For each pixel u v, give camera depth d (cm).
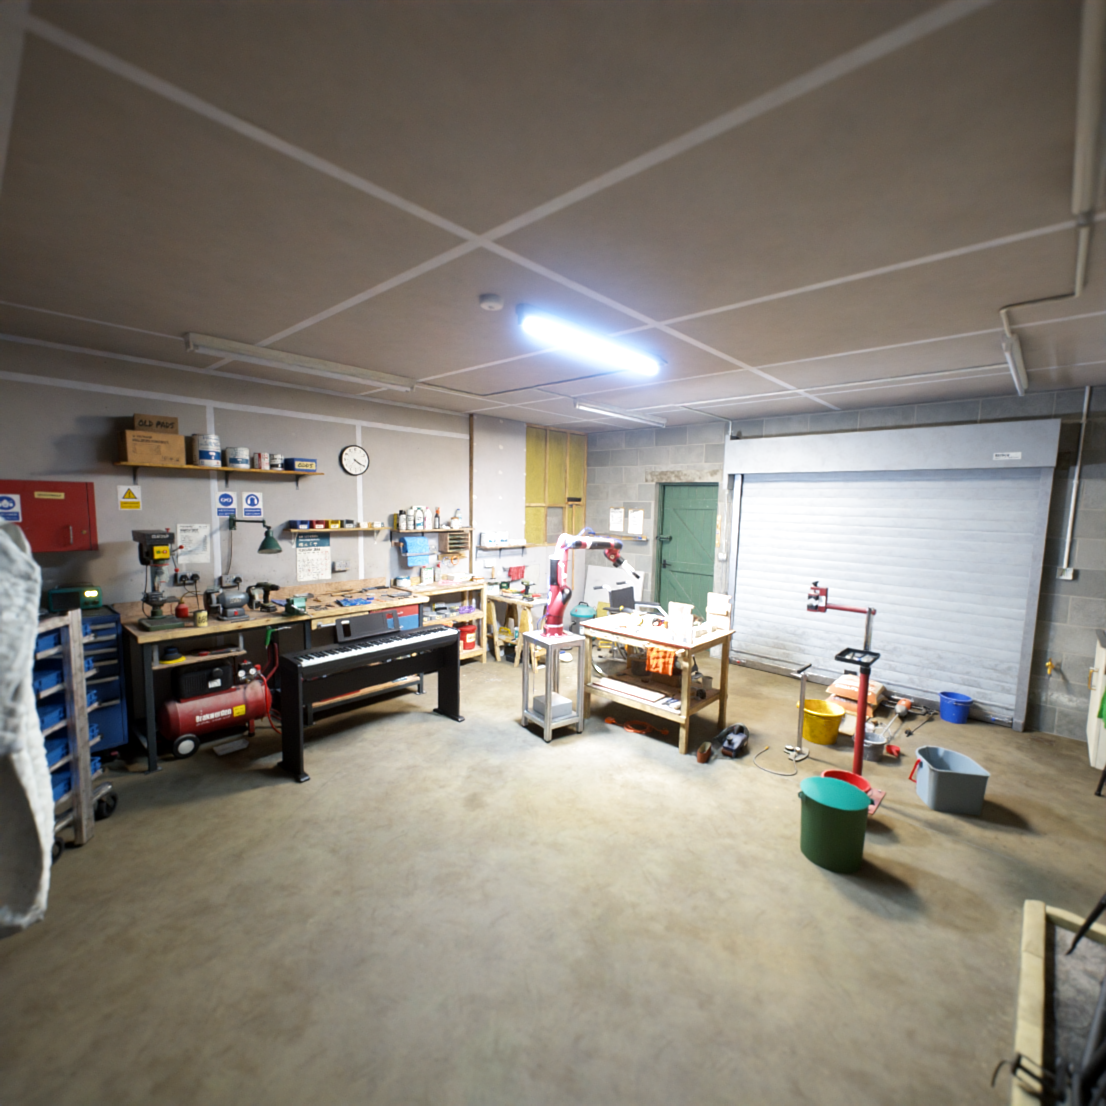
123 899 240.9
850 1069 175.0
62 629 263.7
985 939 228.9
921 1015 194.1
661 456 663.5
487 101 129.3
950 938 228.7
